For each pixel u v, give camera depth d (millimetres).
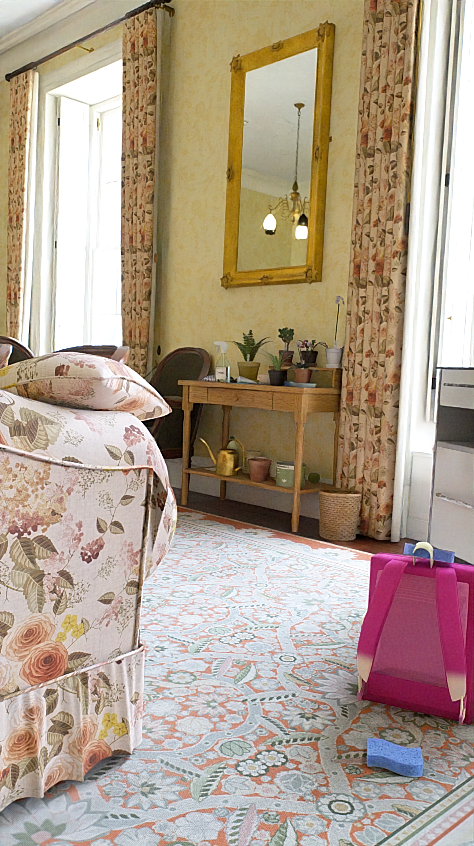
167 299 5261
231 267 4752
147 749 1621
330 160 4207
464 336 3971
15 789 1378
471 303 3983
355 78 4072
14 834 1310
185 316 5127
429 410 3883
